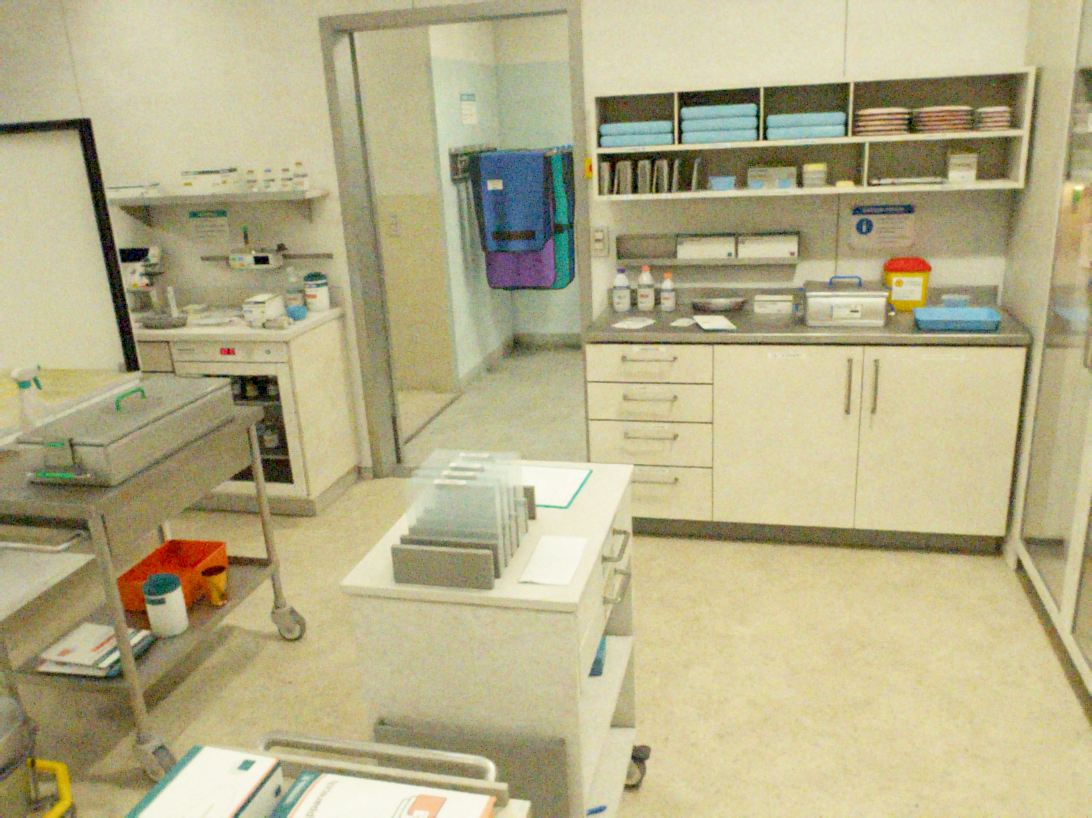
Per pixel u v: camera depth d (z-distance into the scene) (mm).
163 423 2506
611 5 3648
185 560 3128
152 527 2486
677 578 3458
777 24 3525
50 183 3533
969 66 3411
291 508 4220
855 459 3440
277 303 4167
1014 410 3242
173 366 4061
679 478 3638
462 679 1701
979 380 3239
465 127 5938
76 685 2464
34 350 3804
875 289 3394
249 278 4442
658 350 3490
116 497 2303
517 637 1641
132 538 2408
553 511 1945
